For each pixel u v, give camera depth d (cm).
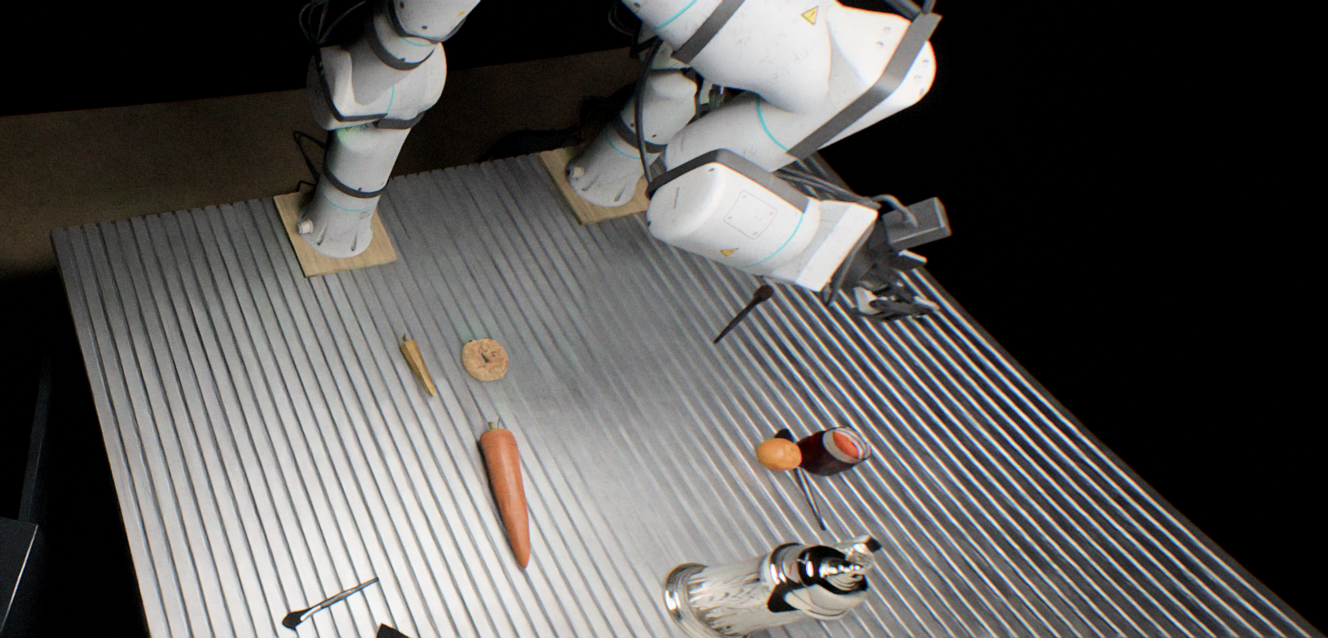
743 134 86.6
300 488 123.9
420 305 145.5
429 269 150.1
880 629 126.8
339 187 132.5
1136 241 228.4
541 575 122.7
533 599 120.6
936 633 127.8
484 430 134.1
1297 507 217.3
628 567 125.5
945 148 259.6
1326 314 207.3
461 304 147.0
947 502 139.9
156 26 248.4
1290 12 204.7
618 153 154.0
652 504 131.8
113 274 139.6
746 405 144.4
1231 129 213.0
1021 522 139.9
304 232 145.0
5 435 207.7
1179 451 230.3
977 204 254.9
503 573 122.0
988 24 246.9
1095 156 232.0
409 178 161.3
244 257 145.2
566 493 130.4
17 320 225.4
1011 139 245.8
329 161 131.9
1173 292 224.8
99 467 207.0
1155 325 228.5
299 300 143.6
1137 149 225.5
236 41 262.6
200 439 125.6
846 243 87.5
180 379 130.5
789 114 82.4
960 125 255.5
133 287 139.7
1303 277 208.7
